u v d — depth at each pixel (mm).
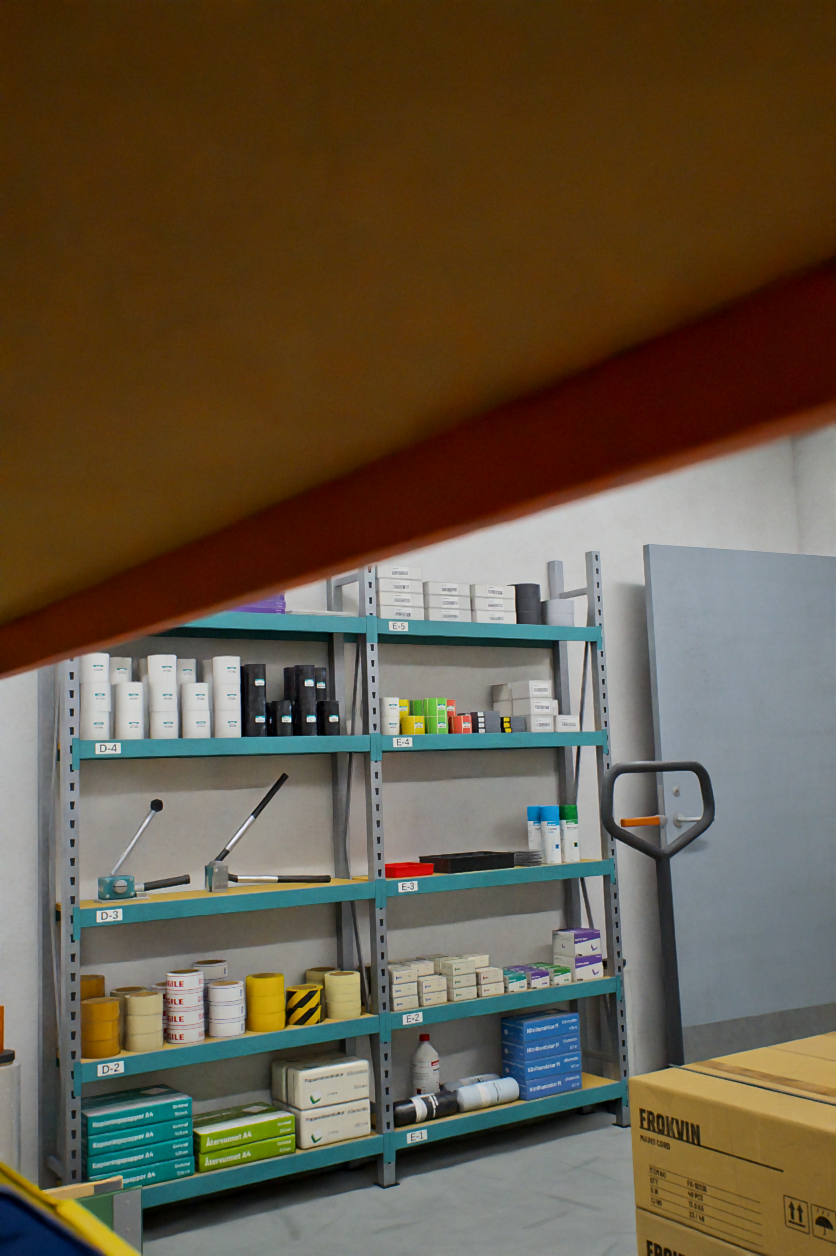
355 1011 3767
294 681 3833
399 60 191
